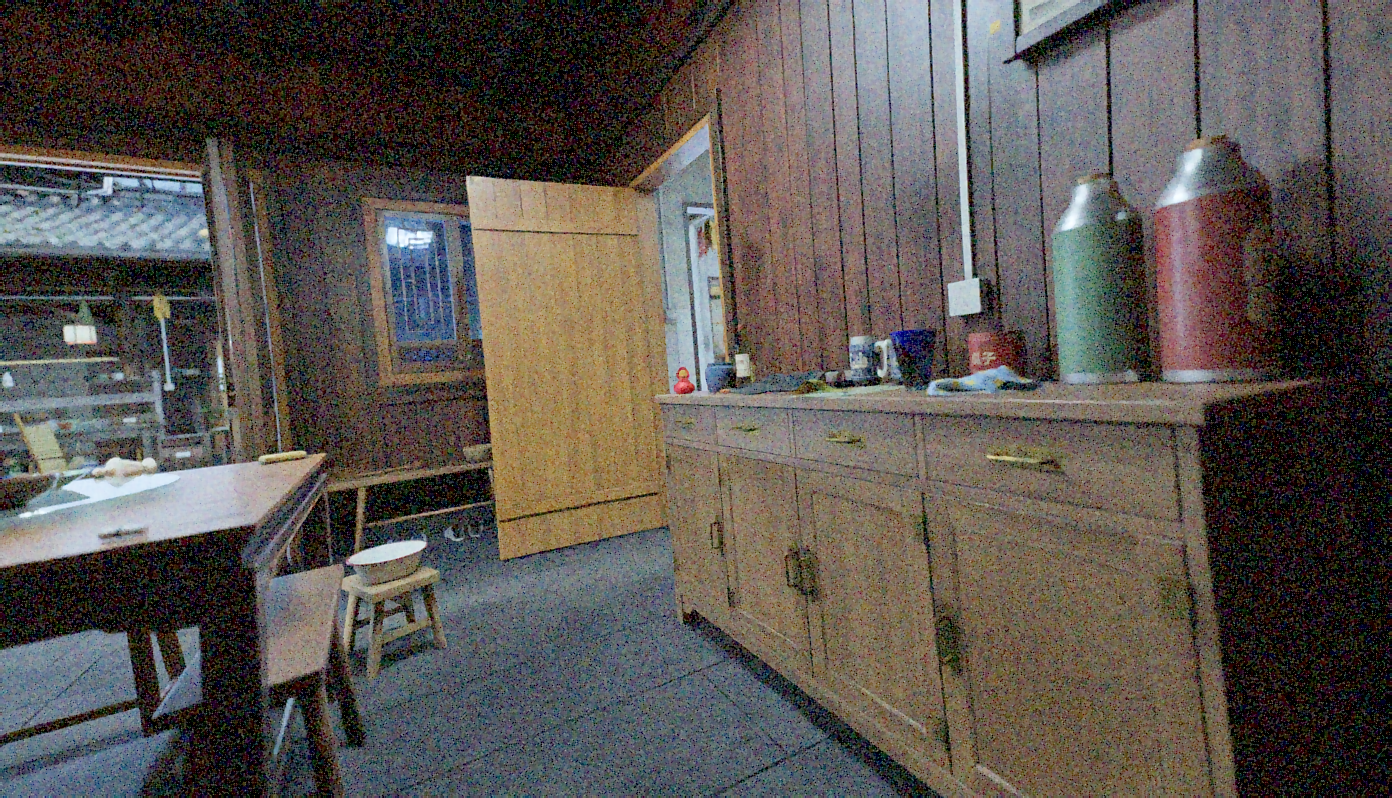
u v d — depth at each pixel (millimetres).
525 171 4093
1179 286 963
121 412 11984
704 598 1945
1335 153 967
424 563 3160
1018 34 1335
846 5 1828
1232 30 1063
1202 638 756
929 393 1099
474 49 3543
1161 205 986
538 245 3141
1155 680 805
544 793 1352
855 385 1632
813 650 1442
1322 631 885
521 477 3083
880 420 1178
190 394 9250
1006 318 1435
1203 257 936
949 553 1062
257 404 2919
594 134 3895
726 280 2515
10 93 2971
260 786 894
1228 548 763
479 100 4000
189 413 9240
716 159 2513
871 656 1269
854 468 1256
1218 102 1082
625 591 2482
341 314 3578
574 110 4219
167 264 7871
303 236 3503
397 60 3620
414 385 3729
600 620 2218
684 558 2068
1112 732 861
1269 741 796
